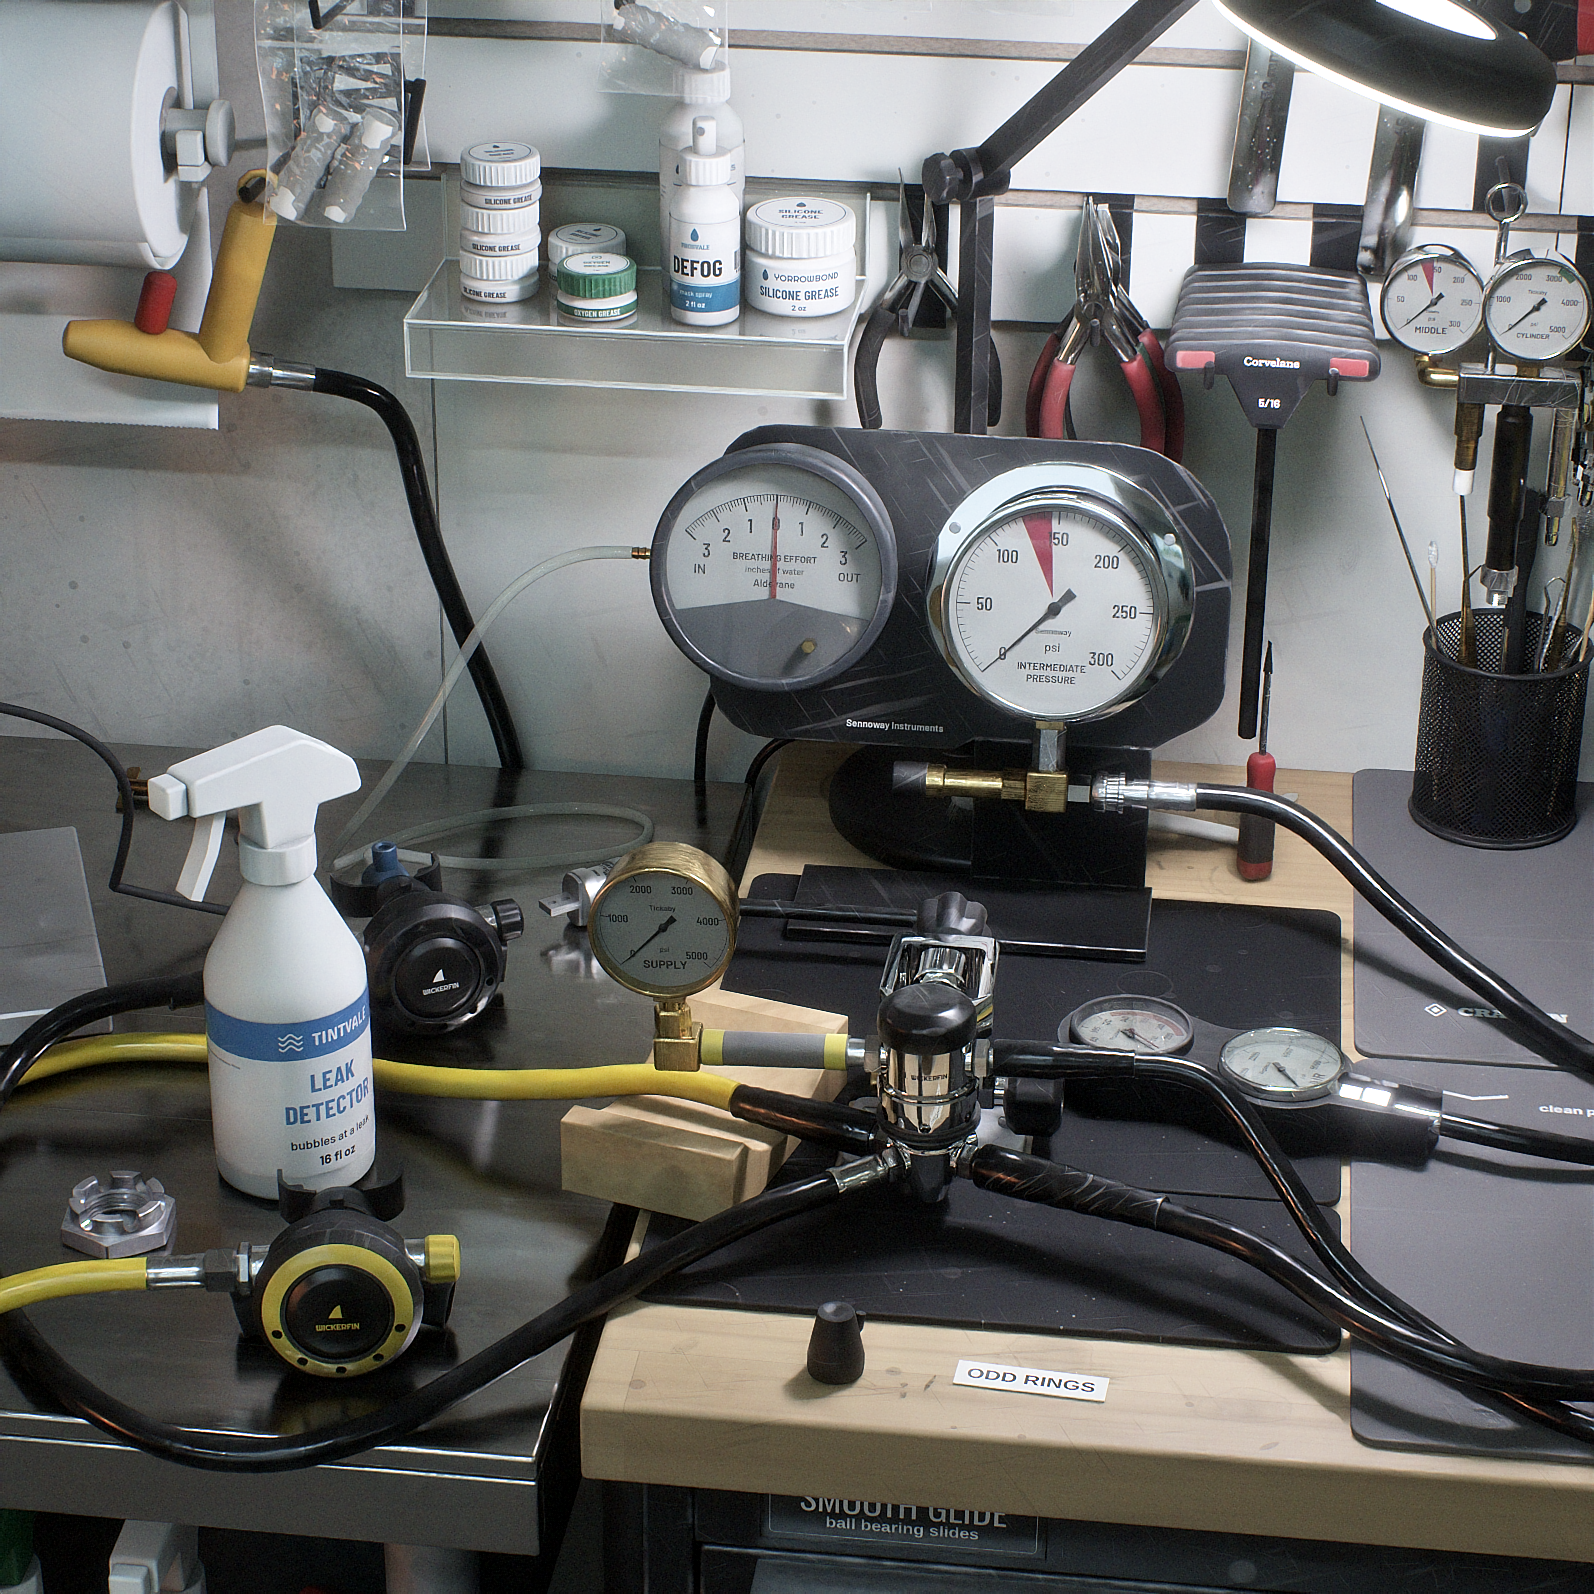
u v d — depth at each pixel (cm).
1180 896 191.5
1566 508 187.4
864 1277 159.5
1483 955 185.3
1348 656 202.2
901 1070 159.5
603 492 203.6
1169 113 188.4
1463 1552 153.2
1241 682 185.1
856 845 194.9
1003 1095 167.1
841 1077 172.8
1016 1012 179.9
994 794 185.3
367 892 184.4
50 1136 173.7
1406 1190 166.0
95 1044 178.7
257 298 190.1
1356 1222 163.6
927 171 186.0
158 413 195.9
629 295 188.2
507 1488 152.7
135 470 206.6
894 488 184.7
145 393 195.7
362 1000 166.9
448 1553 160.1
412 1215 168.0
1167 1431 150.5
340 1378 156.4
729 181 188.3
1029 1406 151.9
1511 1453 148.8
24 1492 156.1
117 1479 155.1
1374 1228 163.2
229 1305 161.5
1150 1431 150.5
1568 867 193.8
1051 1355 155.1
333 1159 168.3
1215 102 187.9
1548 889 191.6
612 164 193.4
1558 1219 163.9
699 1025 162.2
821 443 184.6
